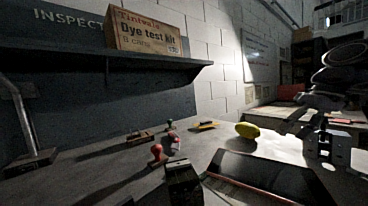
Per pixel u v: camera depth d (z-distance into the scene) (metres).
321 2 5.266
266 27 1.592
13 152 0.369
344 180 0.231
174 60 0.499
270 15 1.663
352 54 0.179
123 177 0.282
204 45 0.896
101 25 0.493
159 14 0.674
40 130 0.401
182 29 0.771
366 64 0.176
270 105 1.486
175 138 0.439
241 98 1.248
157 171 0.294
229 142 0.414
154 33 0.465
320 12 4.911
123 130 0.555
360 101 3.267
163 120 0.678
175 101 0.724
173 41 0.526
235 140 0.425
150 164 0.301
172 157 0.349
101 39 0.495
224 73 1.057
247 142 0.405
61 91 0.429
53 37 0.413
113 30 0.378
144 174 0.287
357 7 4.216
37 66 0.394
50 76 0.412
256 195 0.213
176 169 0.234
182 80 0.749
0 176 0.318
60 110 0.429
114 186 0.257
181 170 0.228
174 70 0.713
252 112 1.205
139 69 0.591
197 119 0.728
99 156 0.383
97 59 0.389
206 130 0.539
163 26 0.491
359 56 0.173
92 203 0.221
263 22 1.530
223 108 1.064
